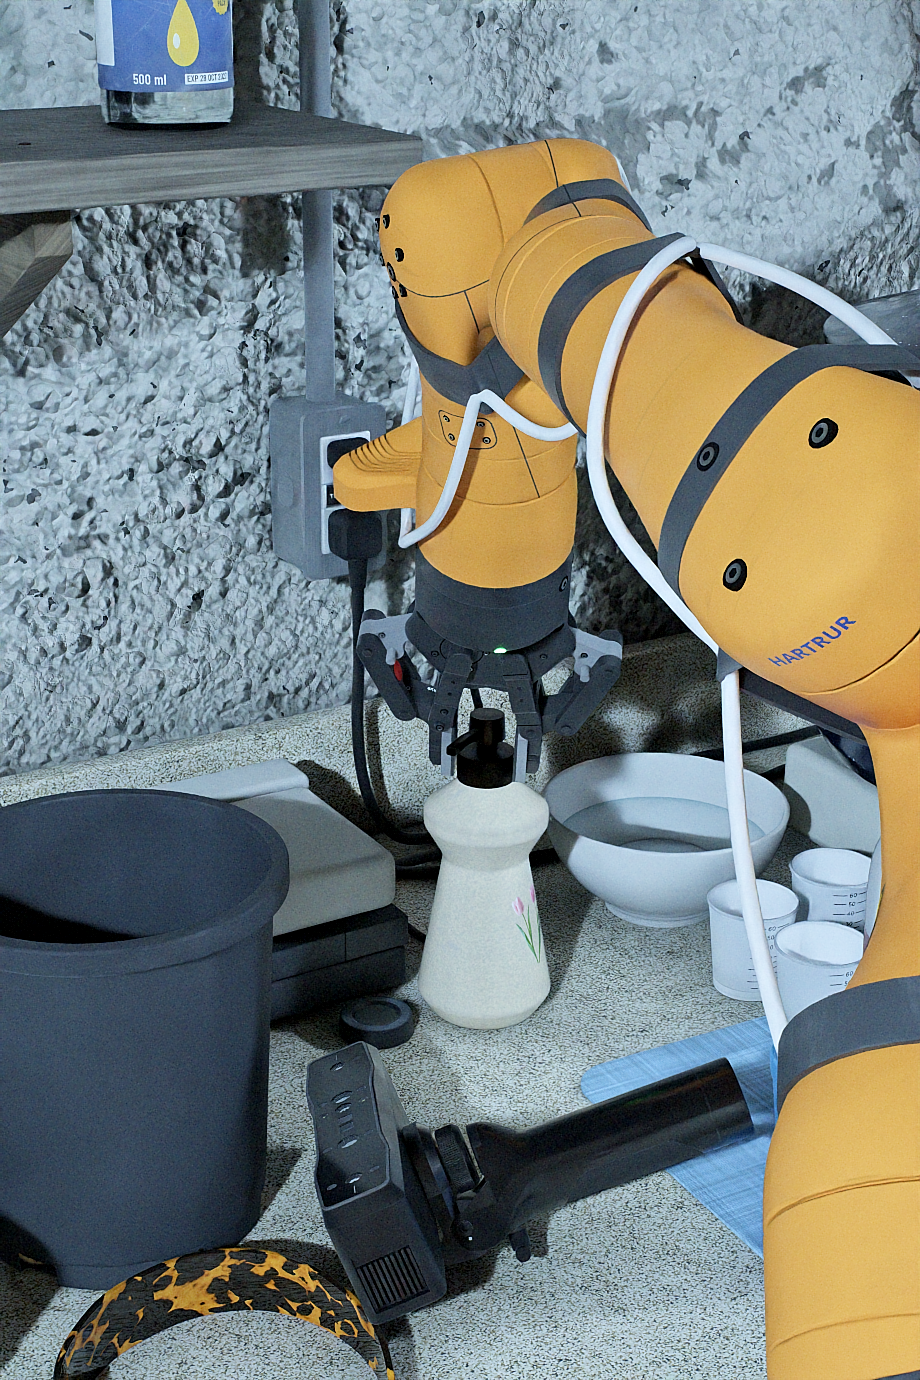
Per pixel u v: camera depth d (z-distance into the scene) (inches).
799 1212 19.24
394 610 54.03
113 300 47.13
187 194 37.61
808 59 55.34
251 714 52.86
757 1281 36.98
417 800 54.27
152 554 49.85
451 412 35.06
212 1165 36.38
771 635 22.19
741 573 22.35
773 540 22.12
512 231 32.43
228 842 38.61
